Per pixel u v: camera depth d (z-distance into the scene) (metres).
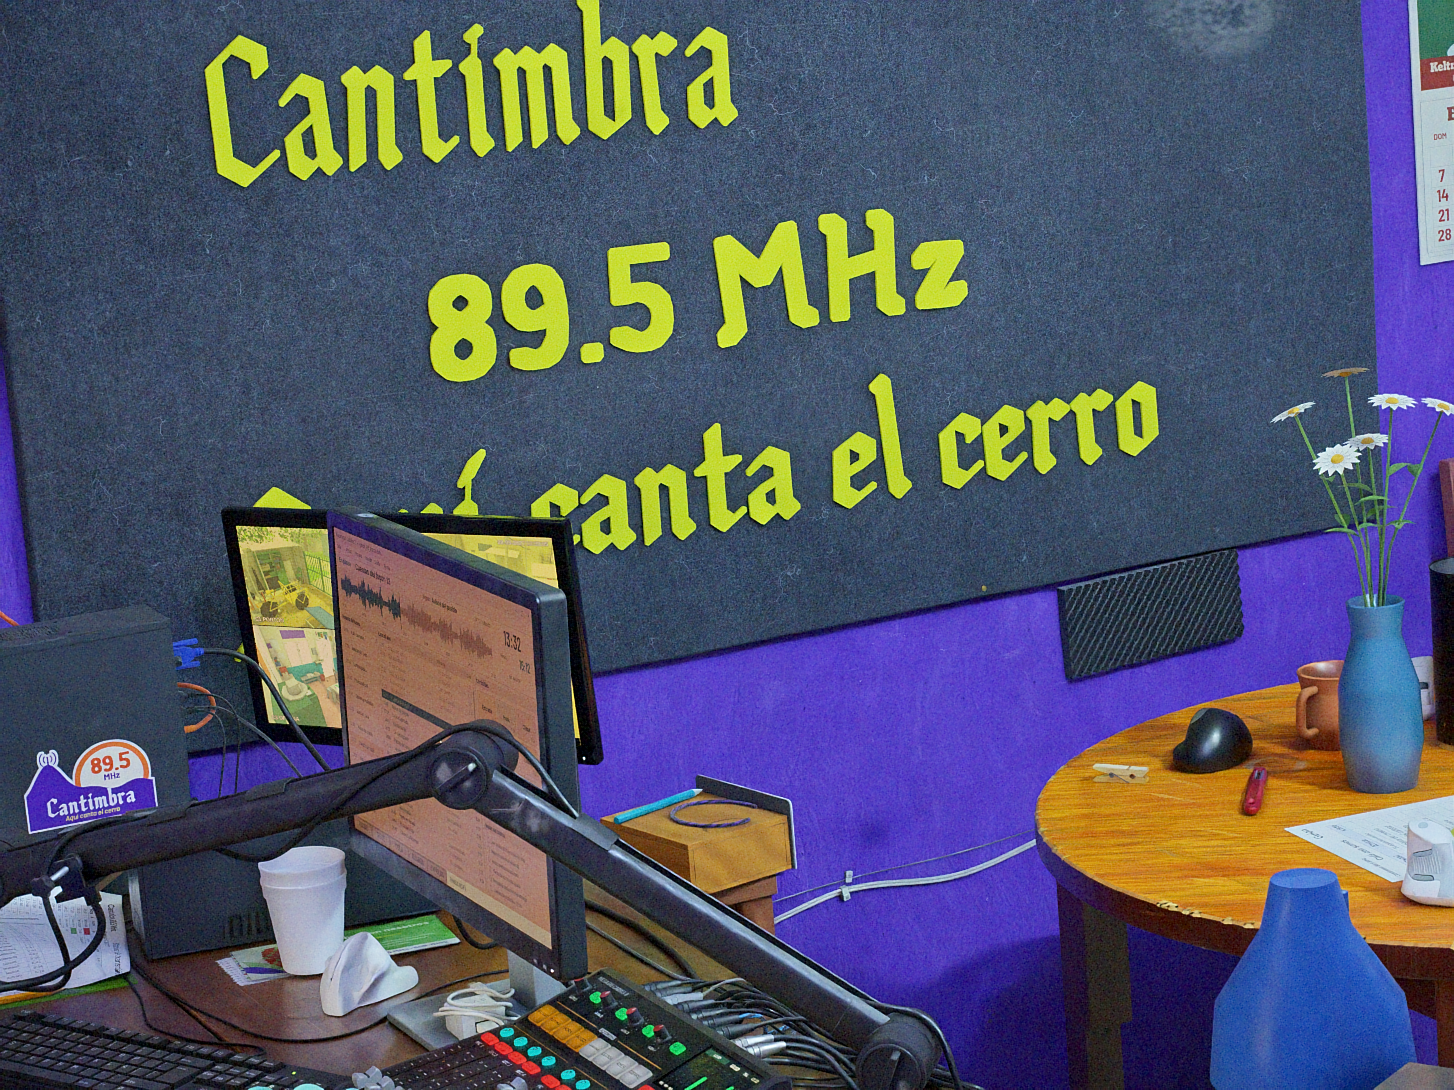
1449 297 4.867
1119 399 4.623
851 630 4.530
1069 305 4.572
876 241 4.428
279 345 4.110
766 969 2.900
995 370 4.538
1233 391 4.704
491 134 4.187
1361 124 4.730
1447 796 3.793
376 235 4.142
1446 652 3.935
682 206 4.309
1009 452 4.565
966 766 4.637
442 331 4.190
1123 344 4.617
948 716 4.613
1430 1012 3.467
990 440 4.544
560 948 3.071
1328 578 4.848
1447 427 4.898
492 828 3.176
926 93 4.434
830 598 4.482
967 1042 4.702
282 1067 3.213
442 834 3.290
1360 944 2.341
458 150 4.171
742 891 3.745
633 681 4.405
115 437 4.040
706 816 3.774
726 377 4.370
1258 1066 2.322
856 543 4.486
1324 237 4.731
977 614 4.610
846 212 4.409
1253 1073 2.325
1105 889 3.604
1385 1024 2.319
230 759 4.186
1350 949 2.330
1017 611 4.636
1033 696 4.666
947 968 4.671
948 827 4.639
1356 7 4.699
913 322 4.475
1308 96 4.686
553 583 3.764
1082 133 4.542
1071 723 4.699
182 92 4.015
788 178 4.367
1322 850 3.647
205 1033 3.379
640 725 4.418
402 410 4.189
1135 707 4.740
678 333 4.333
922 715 4.596
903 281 4.459
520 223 4.220
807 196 4.382
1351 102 4.718
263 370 4.106
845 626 4.526
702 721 4.455
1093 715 4.712
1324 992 2.313
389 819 3.413
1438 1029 3.397
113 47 3.972
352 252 4.132
